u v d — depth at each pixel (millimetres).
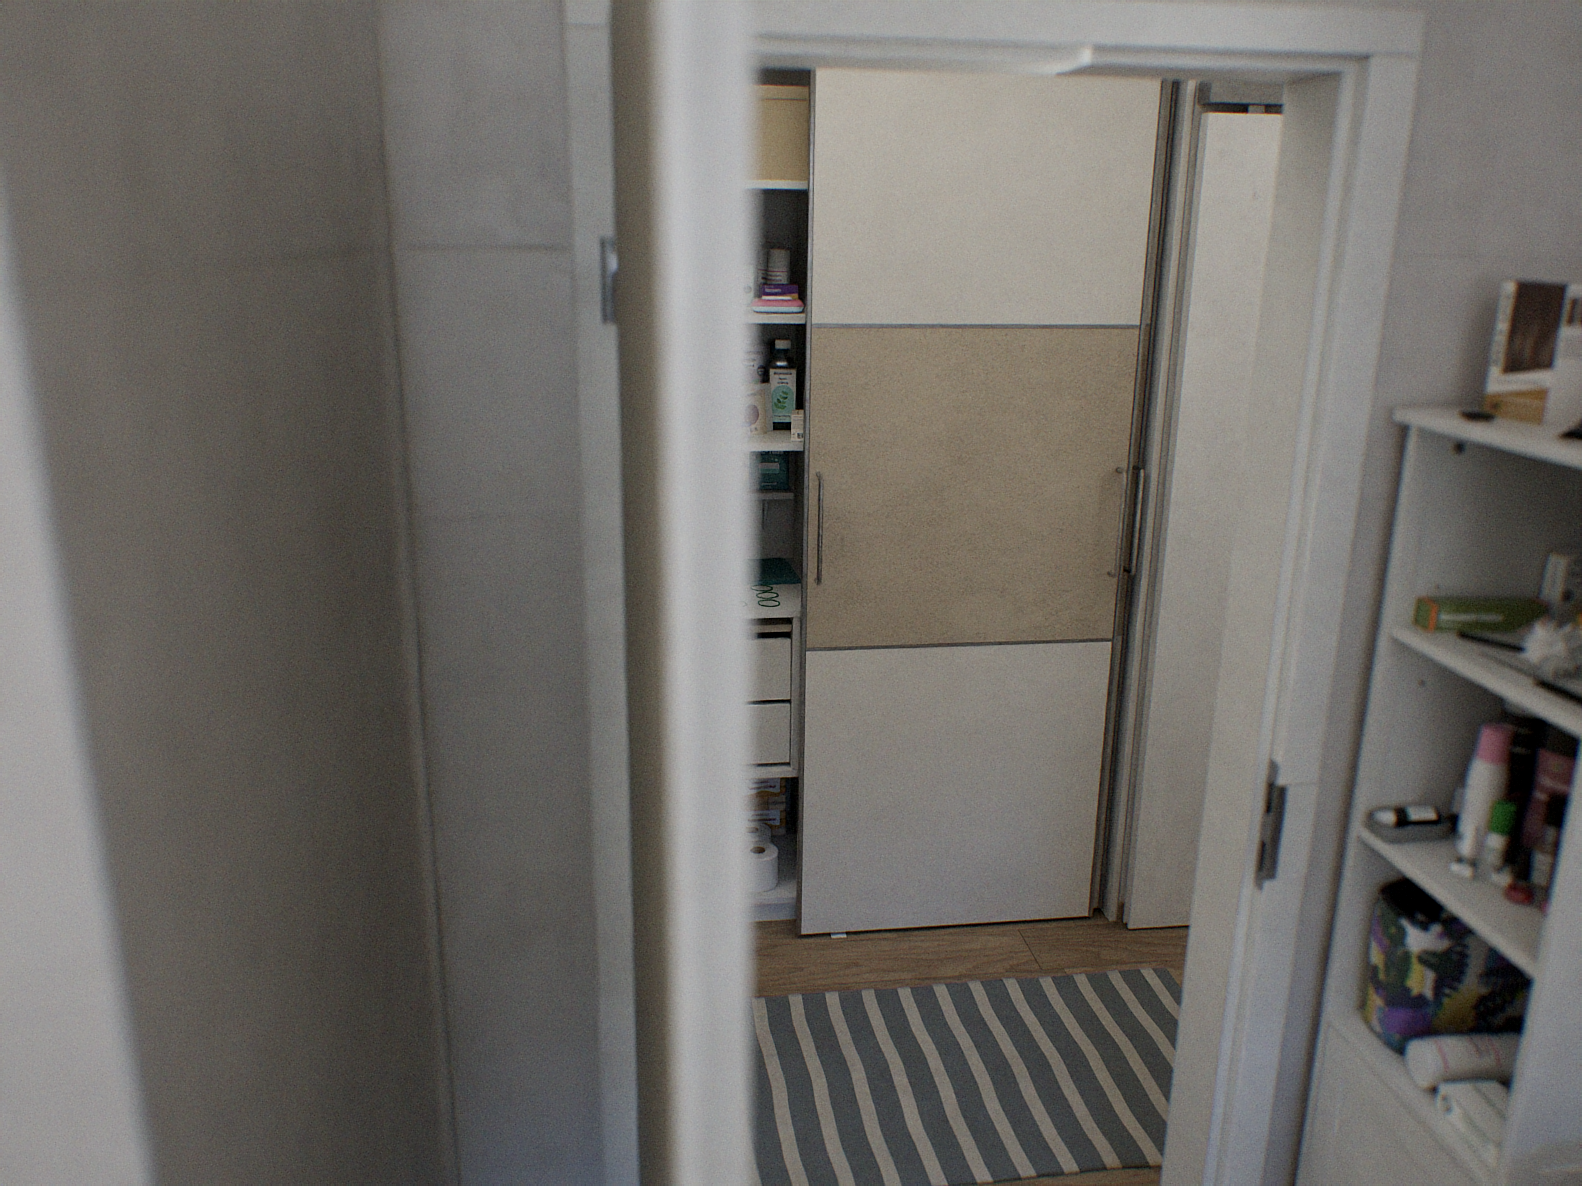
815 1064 2852
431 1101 1482
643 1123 1330
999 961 3271
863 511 3056
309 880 936
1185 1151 1983
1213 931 1869
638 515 914
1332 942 1765
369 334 1228
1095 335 3014
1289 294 1613
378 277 1284
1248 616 1740
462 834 1578
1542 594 1629
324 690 1000
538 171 1375
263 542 838
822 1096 2748
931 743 3255
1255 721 1729
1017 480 3088
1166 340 3028
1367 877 1726
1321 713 1684
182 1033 660
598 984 1647
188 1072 668
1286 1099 1878
